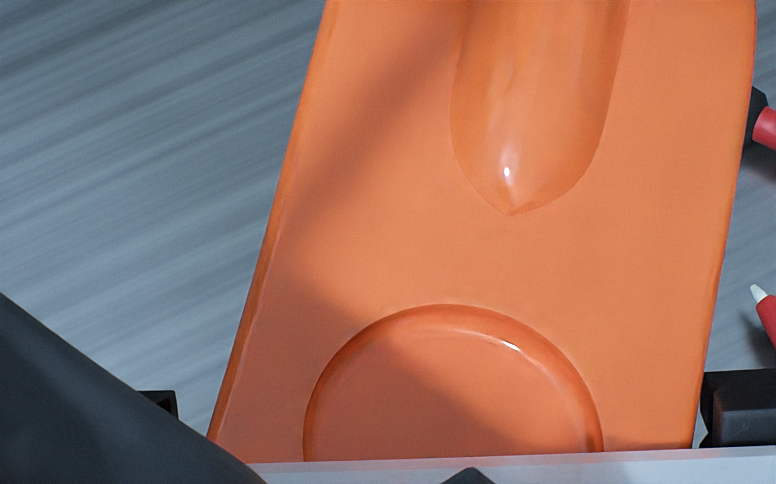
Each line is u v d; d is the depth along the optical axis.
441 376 0.239
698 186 0.249
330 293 0.238
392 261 0.240
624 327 0.240
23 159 0.353
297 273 0.238
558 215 0.245
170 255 0.343
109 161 0.353
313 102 0.248
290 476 0.192
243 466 0.089
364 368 0.238
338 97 0.249
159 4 0.369
